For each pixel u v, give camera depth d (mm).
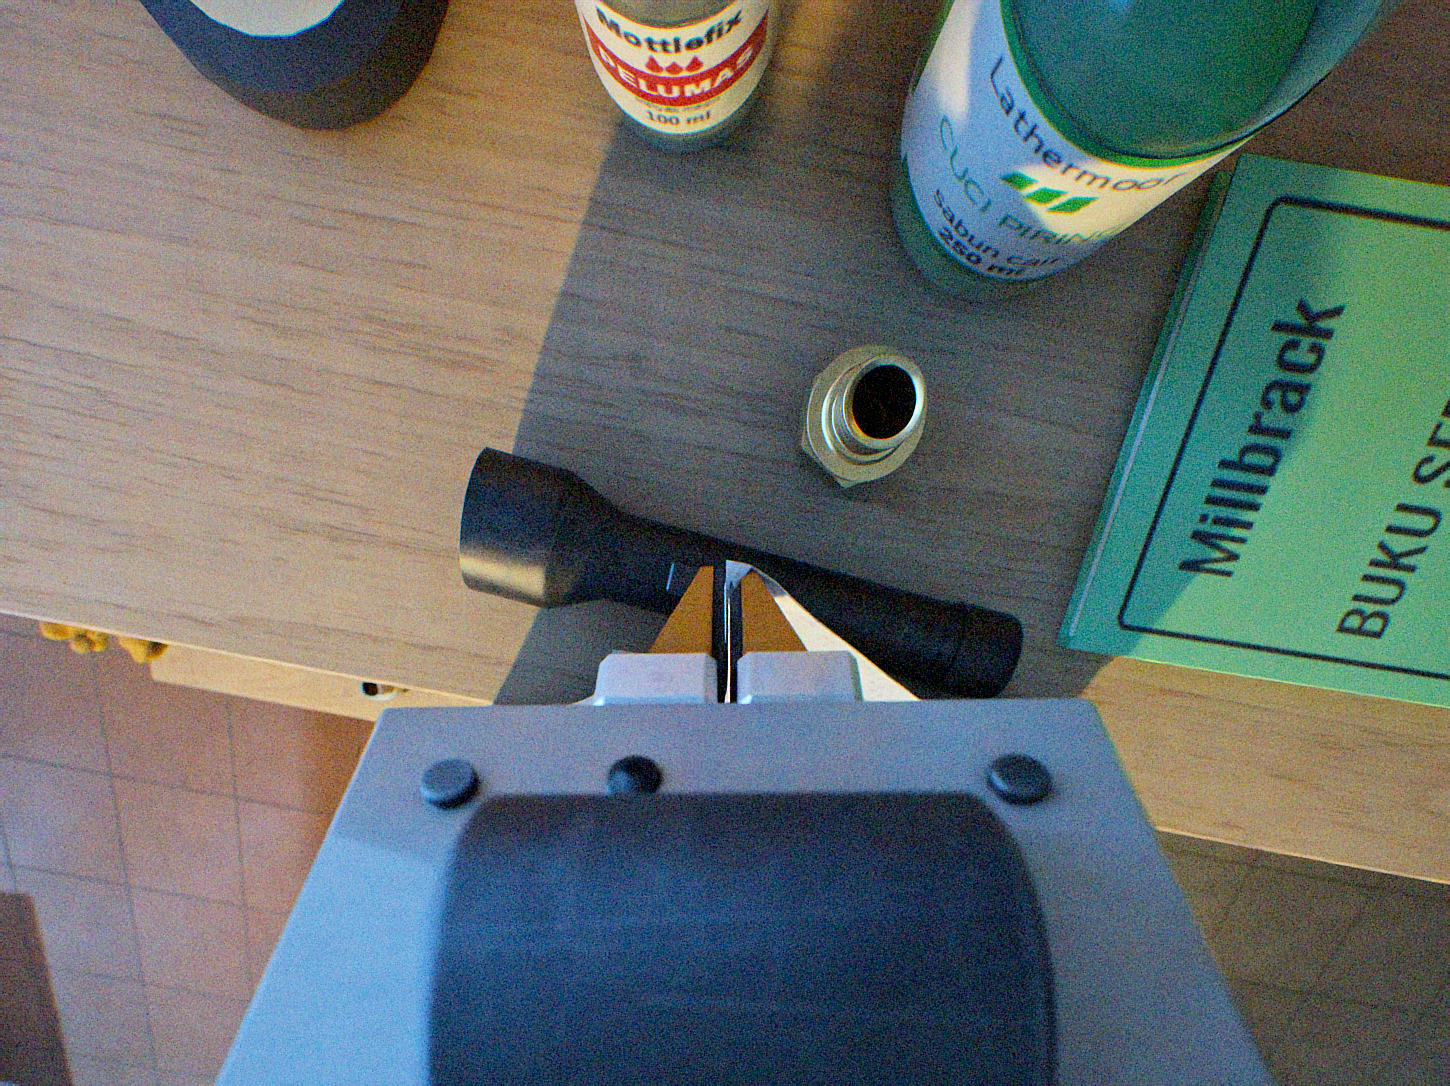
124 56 176
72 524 219
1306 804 236
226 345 199
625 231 185
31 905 1900
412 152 180
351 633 228
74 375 204
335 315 195
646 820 56
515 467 183
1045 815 72
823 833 54
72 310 197
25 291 196
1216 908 1742
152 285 194
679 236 185
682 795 61
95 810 1780
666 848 53
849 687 95
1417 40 164
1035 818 72
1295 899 1723
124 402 206
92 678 1647
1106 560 200
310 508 214
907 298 188
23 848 1833
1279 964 1795
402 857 73
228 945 1921
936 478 204
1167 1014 59
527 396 200
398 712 87
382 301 193
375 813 77
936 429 199
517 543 183
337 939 67
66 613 230
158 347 200
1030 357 191
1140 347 189
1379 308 175
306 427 206
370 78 164
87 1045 2082
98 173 185
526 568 186
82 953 1954
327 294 193
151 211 188
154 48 175
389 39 159
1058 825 72
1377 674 209
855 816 55
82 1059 2104
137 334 199
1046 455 200
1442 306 175
